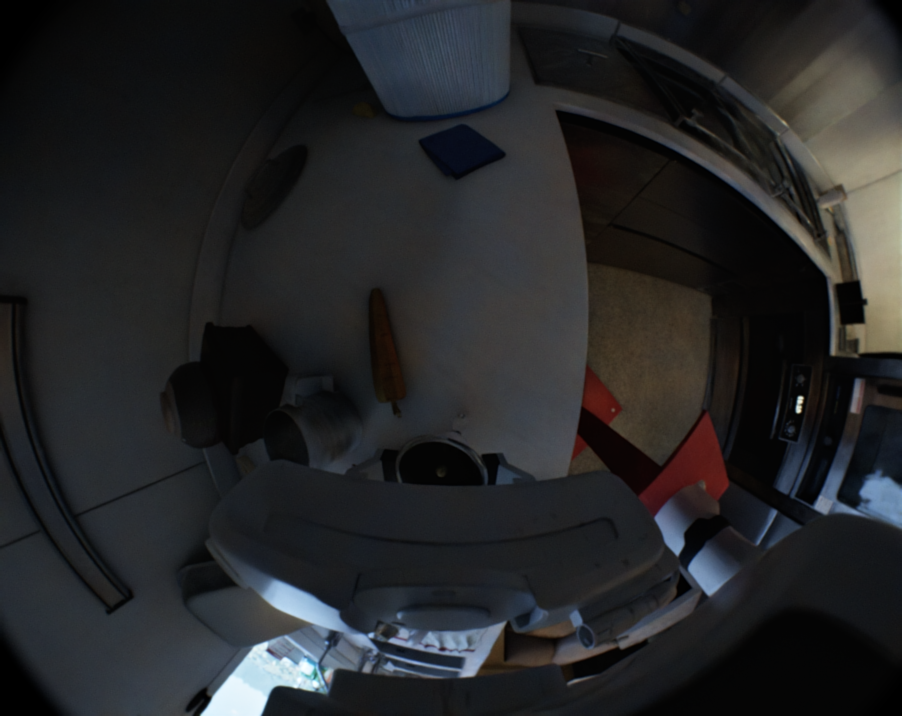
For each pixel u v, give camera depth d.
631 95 0.164
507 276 0.230
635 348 1.063
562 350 0.228
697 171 0.212
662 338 1.035
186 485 0.160
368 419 0.255
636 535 0.055
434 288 0.239
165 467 0.125
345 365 0.254
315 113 0.248
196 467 0.200
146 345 0.118
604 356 1.088
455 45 0.087
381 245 0.243
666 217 0.437
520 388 0.234
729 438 0.682
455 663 0.345
